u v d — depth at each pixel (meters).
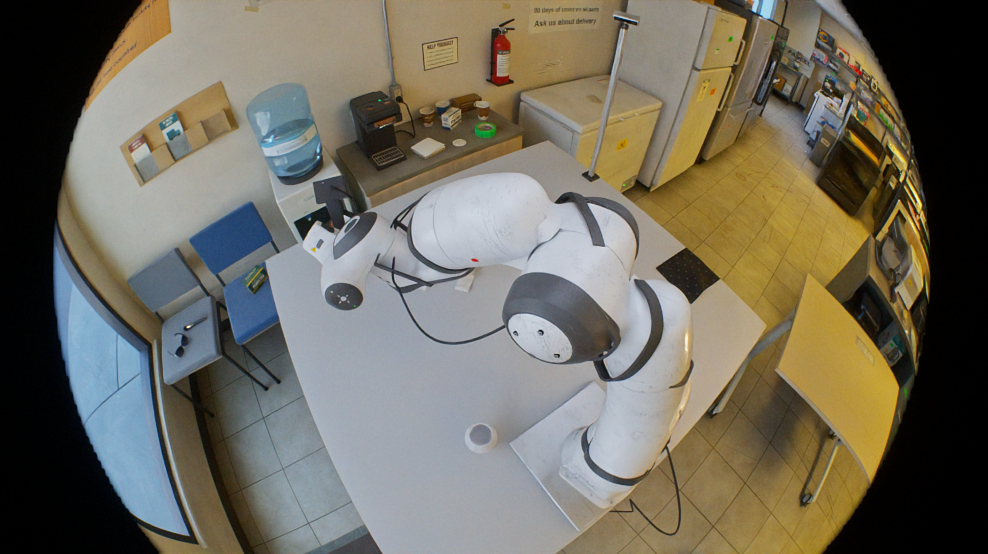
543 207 0.355
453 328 1.006
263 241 1.605
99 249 0.955
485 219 0.344
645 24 2.006
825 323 1.177
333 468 1.467
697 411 0.836
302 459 1.475
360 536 1.260
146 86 0.788
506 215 0.336
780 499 1.242
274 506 1.286
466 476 0.747
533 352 0.323
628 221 0.376
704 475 1.433
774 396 1.674
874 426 0.772
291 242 1.880
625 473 0.419
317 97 1.427
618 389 0.393
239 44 1.005
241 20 0.935
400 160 1.576
